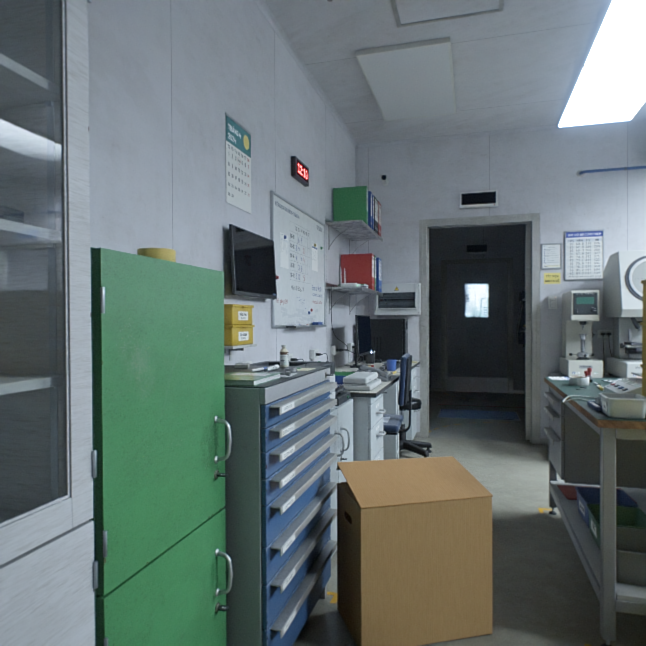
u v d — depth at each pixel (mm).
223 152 2555
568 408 2736
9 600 820
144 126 1942
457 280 8616
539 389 4943
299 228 3626
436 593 1894
